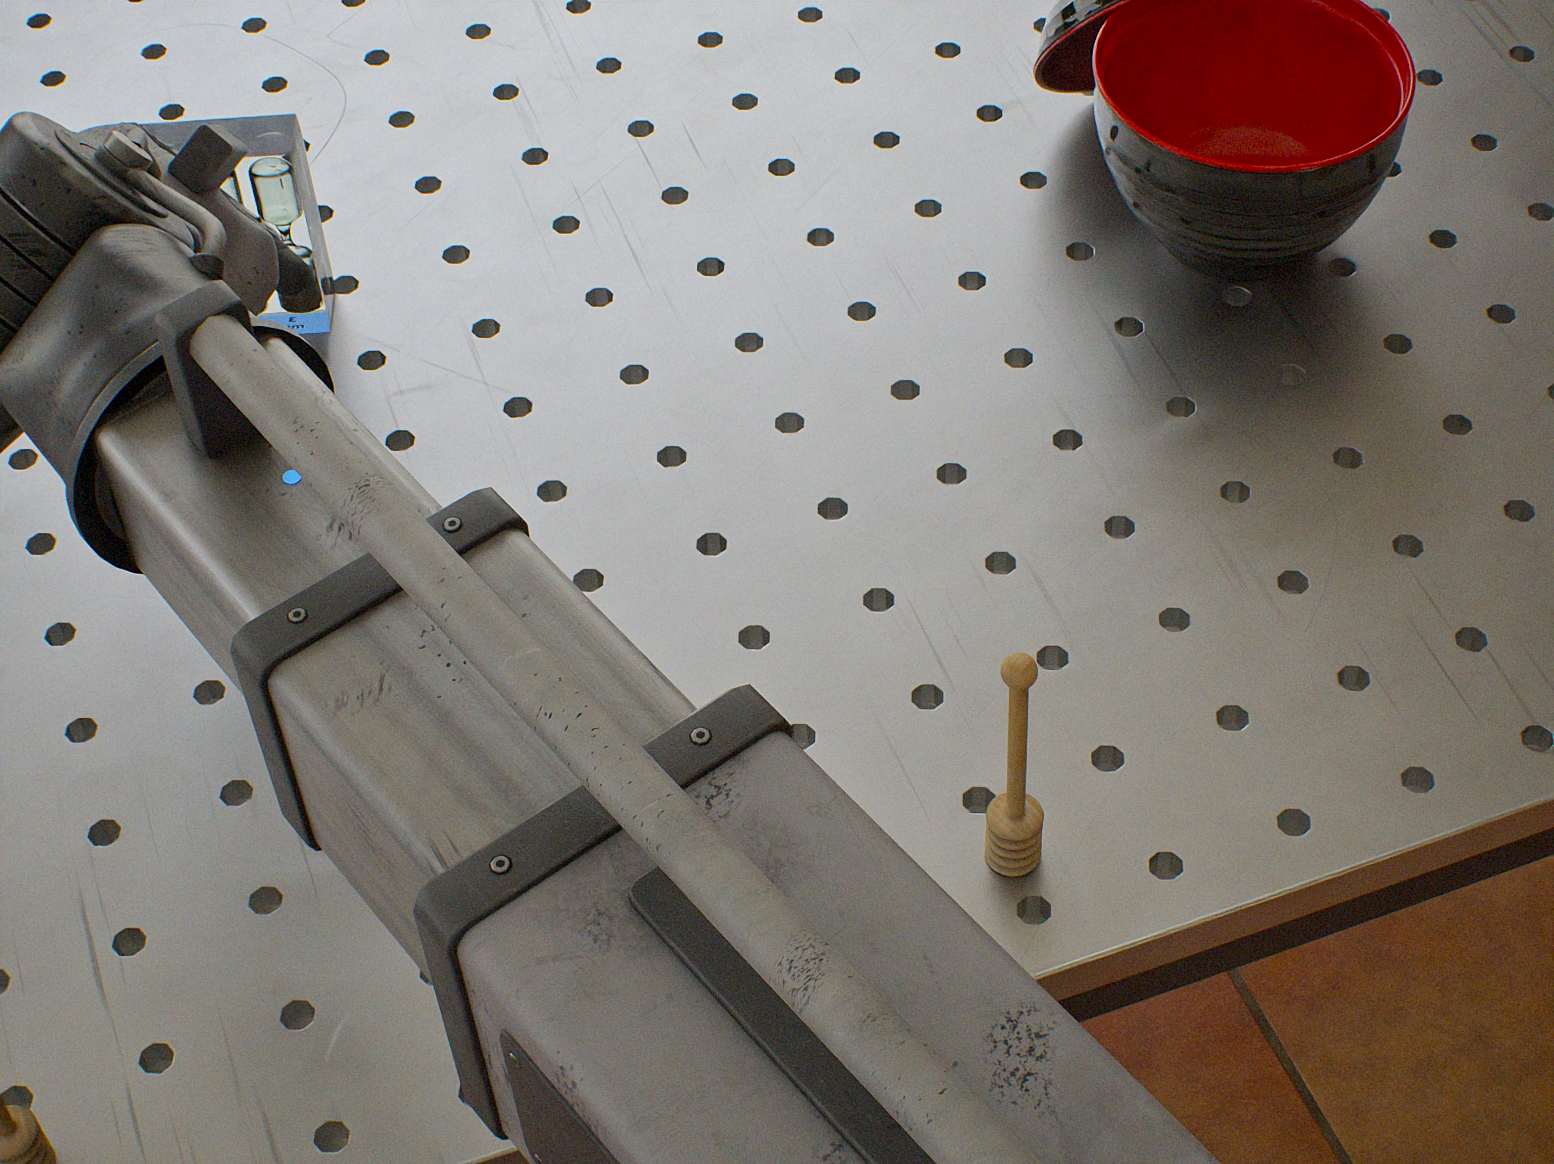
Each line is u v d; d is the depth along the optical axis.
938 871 0.919
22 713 0.983
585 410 1.075
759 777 0.581
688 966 0.548
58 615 1.015
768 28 1.236
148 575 0.718
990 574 1.008
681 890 0.540
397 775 0.596
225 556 0.653
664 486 1.045
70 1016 0.894
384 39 1.245
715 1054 0.536
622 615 1.002
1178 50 1.124
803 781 0.580
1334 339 1.084
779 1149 0.521
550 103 1.206
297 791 0.654
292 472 0.670
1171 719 0.958
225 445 0.675
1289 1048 1.717
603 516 1.036
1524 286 1.100
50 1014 0.895
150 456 0.677
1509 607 0.986
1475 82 1.191
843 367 1.085
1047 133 1.177
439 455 1.062
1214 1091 1.699
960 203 1.148
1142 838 0.925
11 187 0.739
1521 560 1.001
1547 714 0.952
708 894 0.530
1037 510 1.028
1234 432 1.051
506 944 0.555
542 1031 0.542
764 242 1.137
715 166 1.172
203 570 0.655
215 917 0.919
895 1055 0.500
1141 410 1.061
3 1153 0.831
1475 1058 1.704
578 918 0.559
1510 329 1.084
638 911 0.558
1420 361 1.073
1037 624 0.991
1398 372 1.070
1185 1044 1.723
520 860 0.567
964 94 1.198
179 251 0.736
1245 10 1.115
